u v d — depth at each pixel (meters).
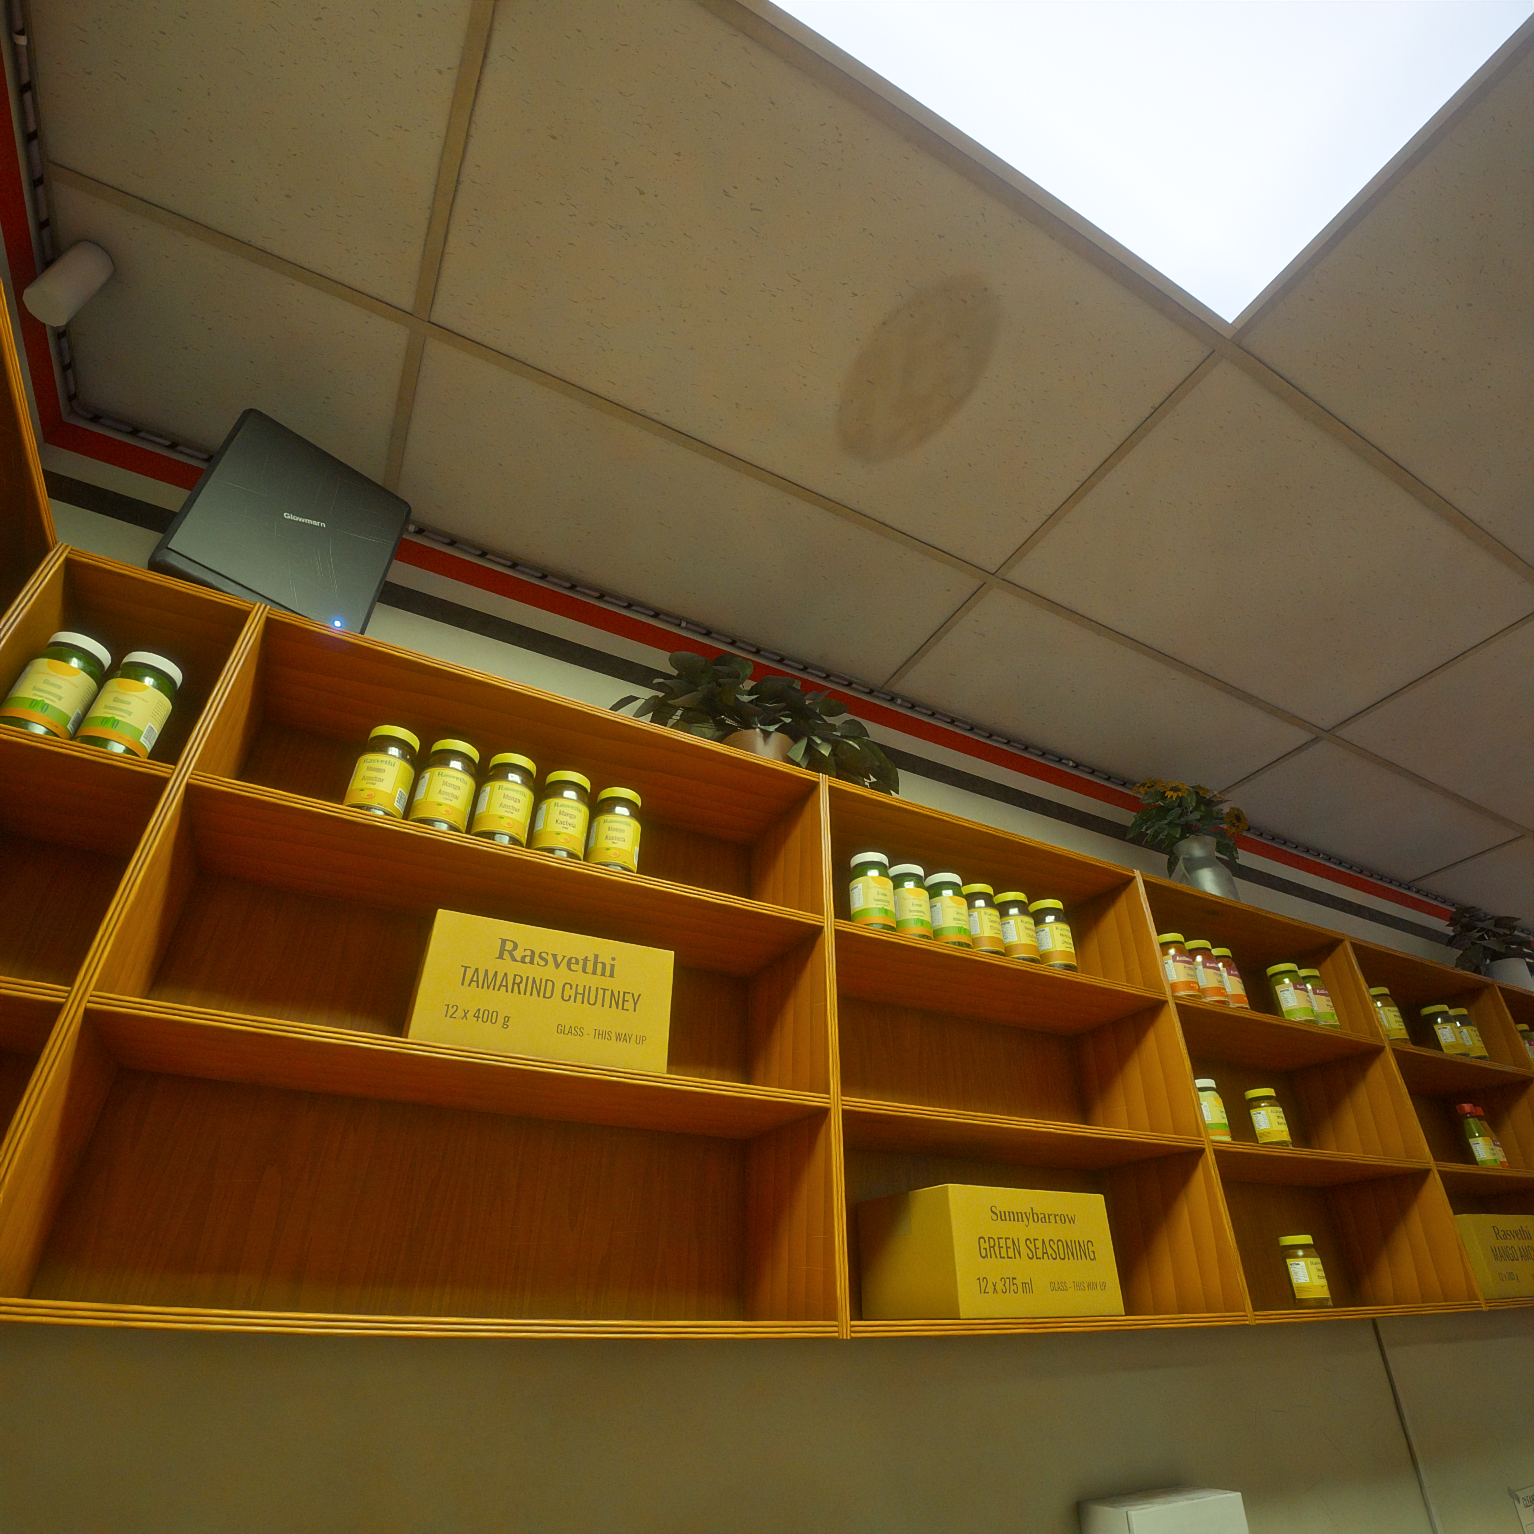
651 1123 1.264
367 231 1.227
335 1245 1.041
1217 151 1.130
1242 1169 1.713
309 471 1.311
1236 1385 1.595
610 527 1.704
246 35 1.022
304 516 1.273
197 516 1.144
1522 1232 1.873
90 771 0.962
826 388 1.449
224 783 1.002
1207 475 1.593
